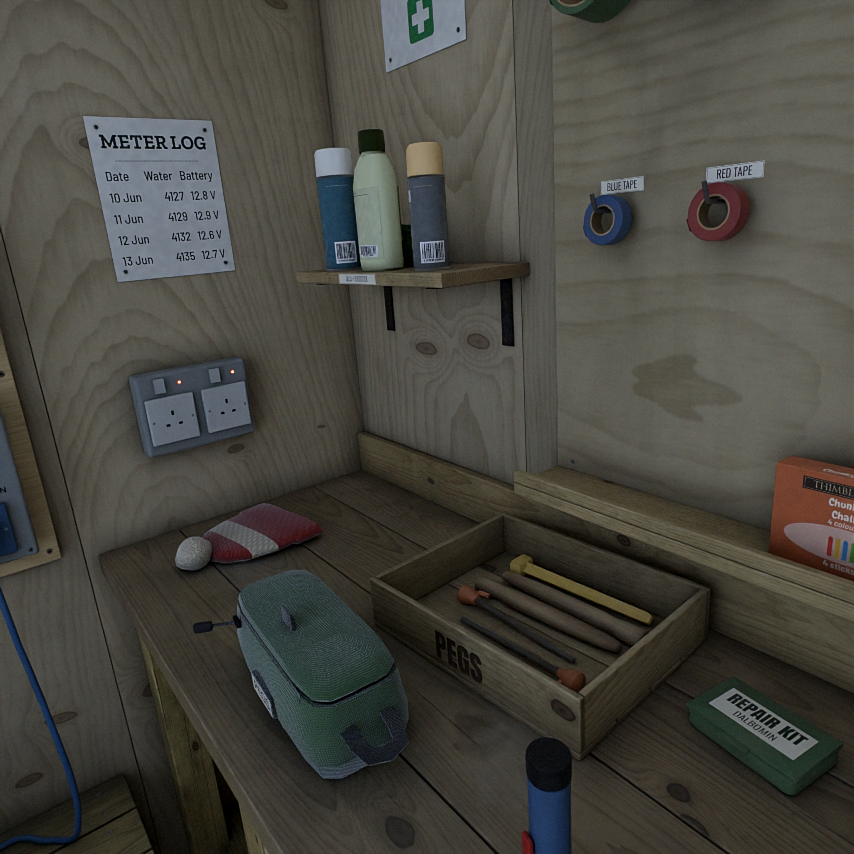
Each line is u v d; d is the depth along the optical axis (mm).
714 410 754
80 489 1122
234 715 735
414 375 1252
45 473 1084
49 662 1144
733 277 699
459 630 734
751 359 705
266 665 695
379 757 590
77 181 1032
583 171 820
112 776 1255
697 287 735
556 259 888
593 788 605
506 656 683
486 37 912
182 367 1165
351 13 1143
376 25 1097
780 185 641
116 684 1226
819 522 633
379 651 654
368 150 953
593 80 778
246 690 774
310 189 1275
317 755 612
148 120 1076
